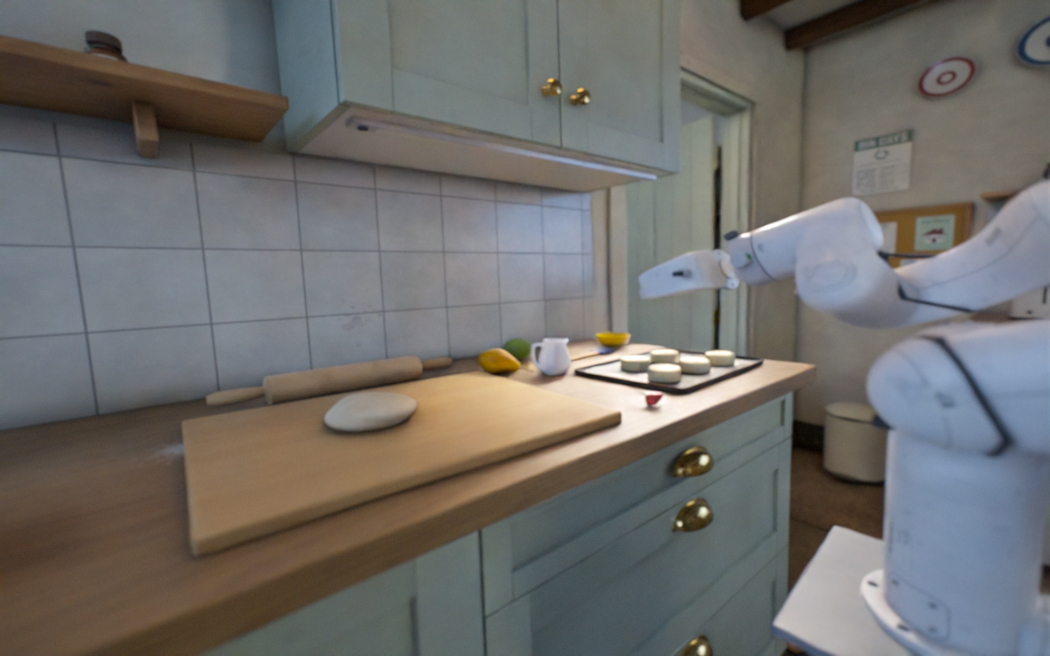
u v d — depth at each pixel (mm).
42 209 656
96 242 692
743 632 894
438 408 639
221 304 795
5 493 449
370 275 958
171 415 693
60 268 670
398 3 659
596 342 1326
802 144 2336
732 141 2009
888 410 328
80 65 529
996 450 288
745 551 880
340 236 915
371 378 820
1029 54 1730
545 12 821
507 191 1168
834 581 460
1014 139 1788
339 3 602
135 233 719
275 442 519
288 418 608
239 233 805
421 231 1025
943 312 449
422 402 672
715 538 800
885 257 443
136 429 631
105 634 265
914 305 456
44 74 545
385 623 414
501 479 449
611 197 1411
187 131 752
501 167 1018
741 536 865
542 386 821
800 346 2436
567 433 549
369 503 407
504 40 779
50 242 662
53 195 662
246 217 811
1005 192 1679
